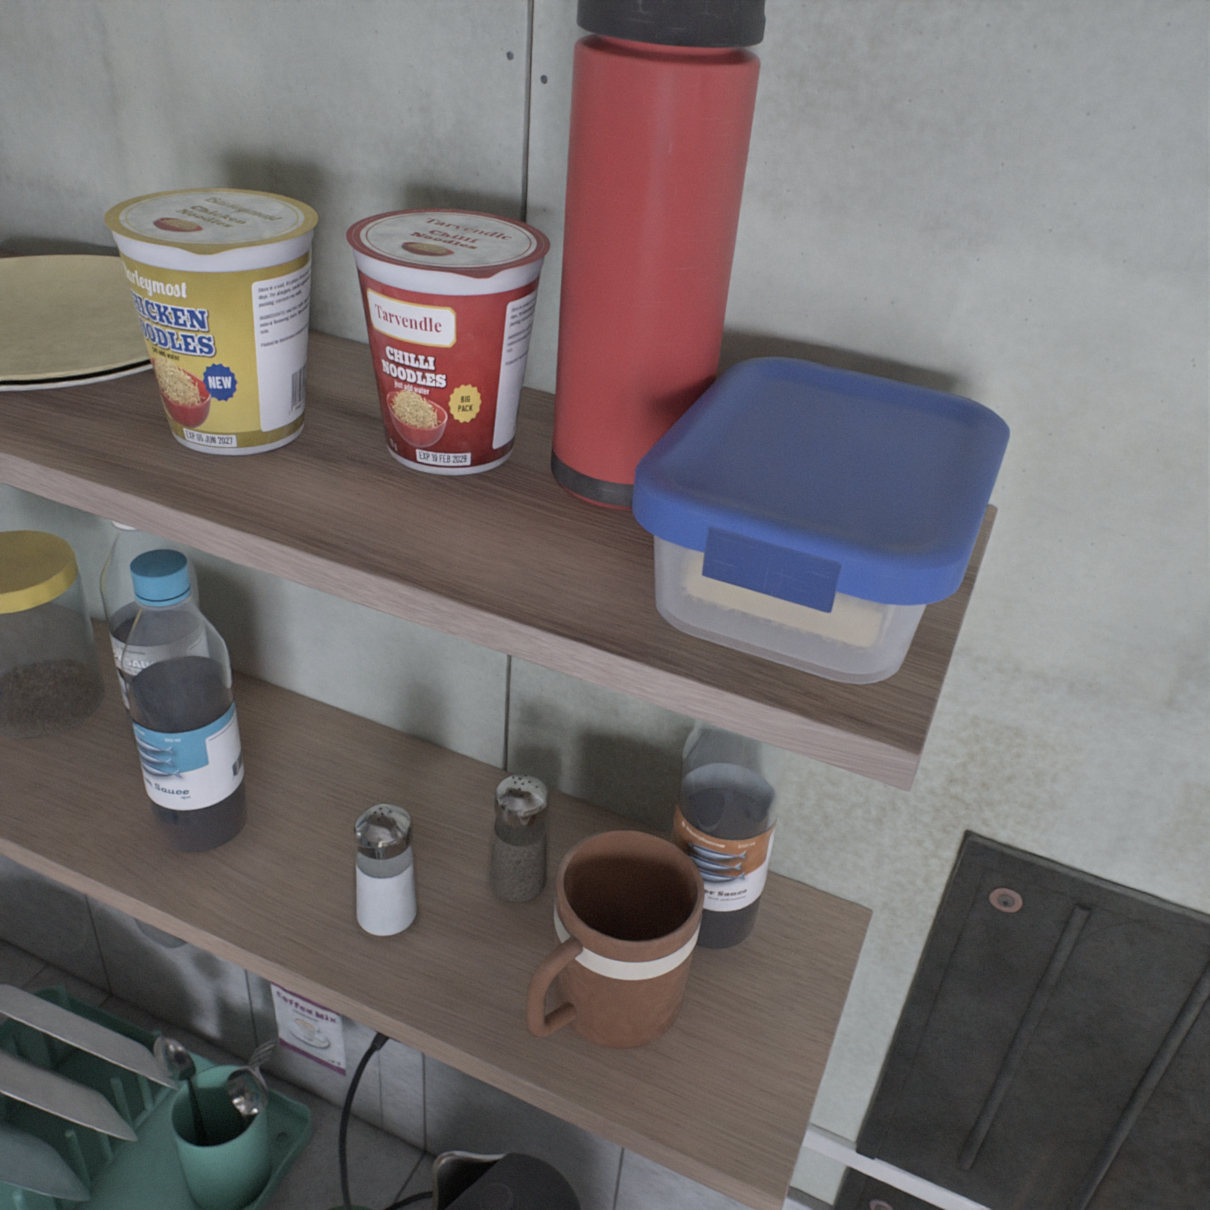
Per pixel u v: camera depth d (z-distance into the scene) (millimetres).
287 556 486
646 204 452
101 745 804
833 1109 849
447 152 594
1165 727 587
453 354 505
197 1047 1196
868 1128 830
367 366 648
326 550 484
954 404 502
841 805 701
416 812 772
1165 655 568
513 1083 619
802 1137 600
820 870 735
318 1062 1015
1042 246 499
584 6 433
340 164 624
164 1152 1093
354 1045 1076
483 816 774
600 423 509
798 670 439
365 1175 1098
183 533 507
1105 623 573
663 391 498
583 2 435
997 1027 731
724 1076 626
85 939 1200
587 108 446
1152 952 653
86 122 681
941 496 436
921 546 395
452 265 484
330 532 497
